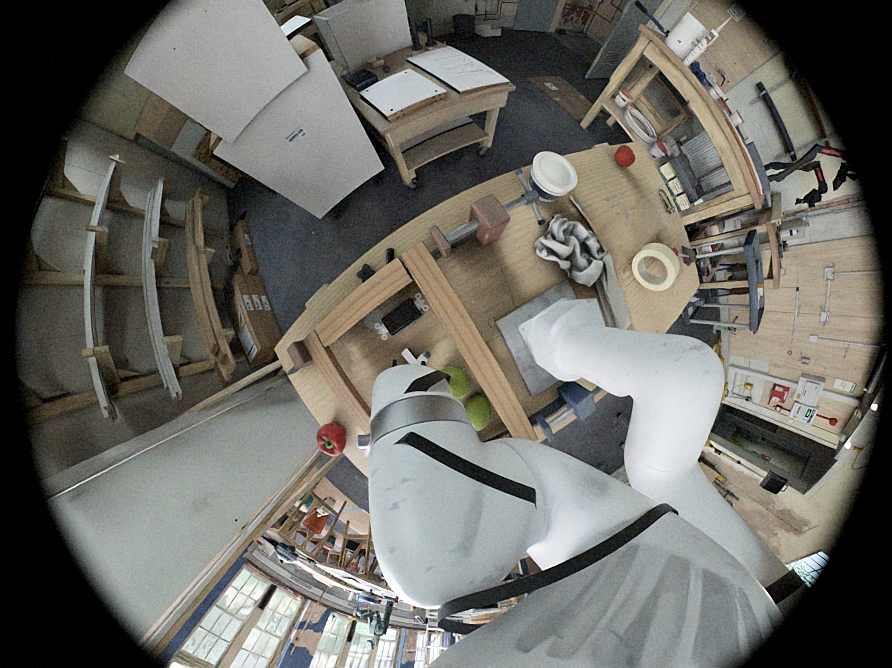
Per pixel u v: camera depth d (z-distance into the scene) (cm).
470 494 5.5
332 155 51.0
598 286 30.4
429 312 32.8
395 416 9.0
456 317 27.1
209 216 68.3
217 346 56.1
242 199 90.6
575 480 5.5
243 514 26.0
